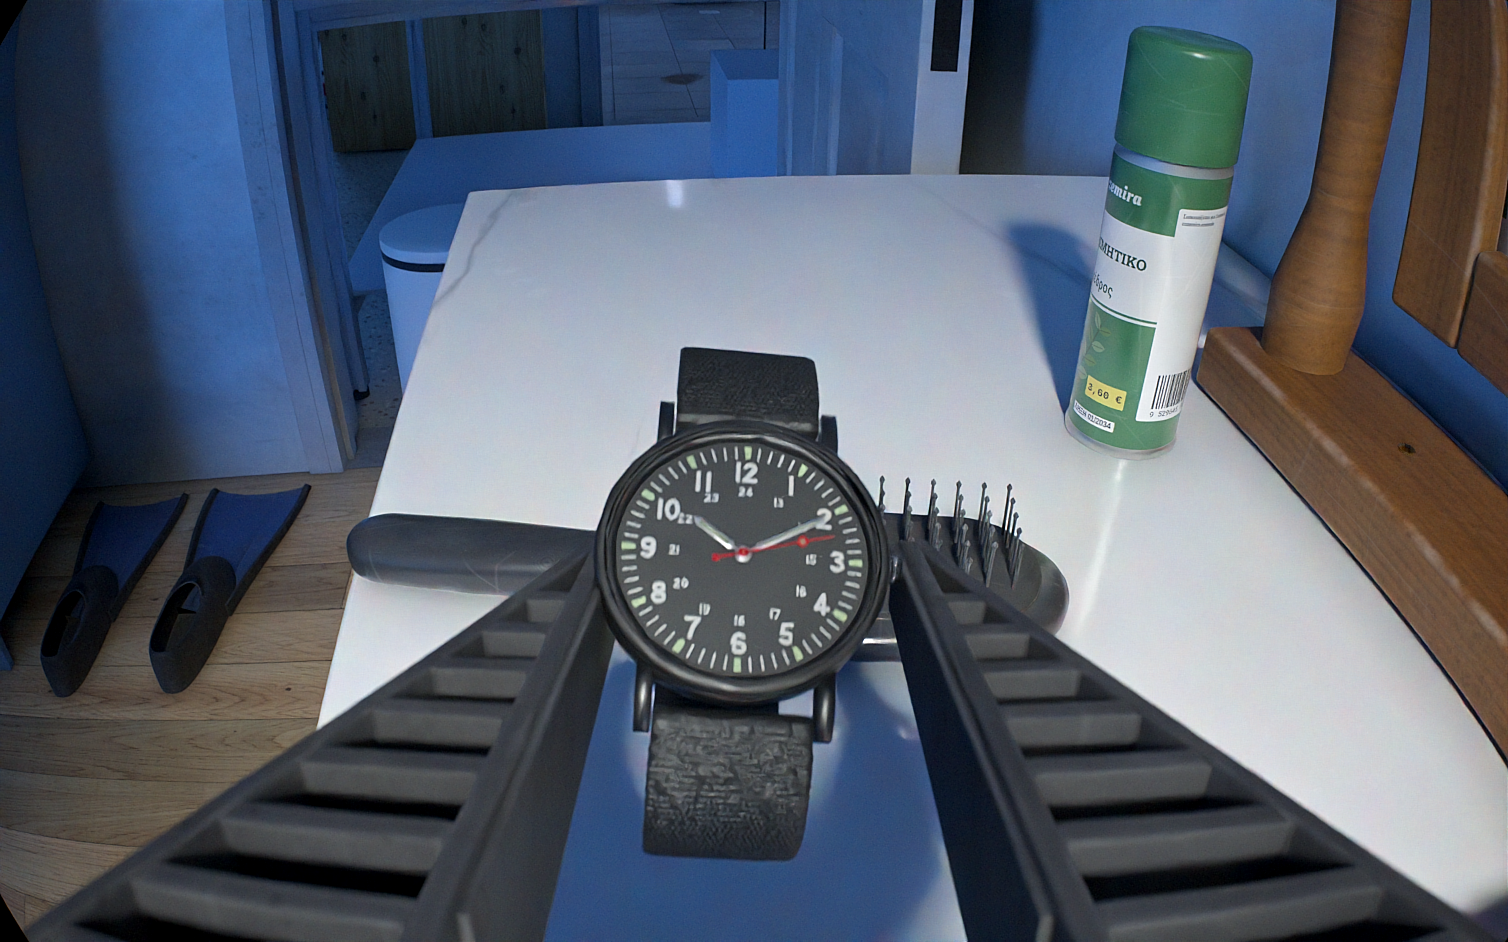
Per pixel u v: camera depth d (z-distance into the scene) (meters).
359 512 1.786
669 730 0.123
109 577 1.537
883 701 0.293
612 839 0.251
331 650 1.491
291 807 0.074
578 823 0.255
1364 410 0.380
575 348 0.474
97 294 1.616
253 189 1.564
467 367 0.458
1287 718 0.284
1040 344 0.487
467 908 0.065
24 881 1.040
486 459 0.395
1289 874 0.072
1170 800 0.083
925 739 0.114
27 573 1.591
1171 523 0.367
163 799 1.220
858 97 1.026
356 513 1.784
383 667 0.299
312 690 1.418
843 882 0.242
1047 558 0.325
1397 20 0.320
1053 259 0.580
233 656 1.466
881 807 0.261
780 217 0.624
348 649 0.304
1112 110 0.779
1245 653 0.309
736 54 2.504
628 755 0.275
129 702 1.363
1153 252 0.356
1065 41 0.846
